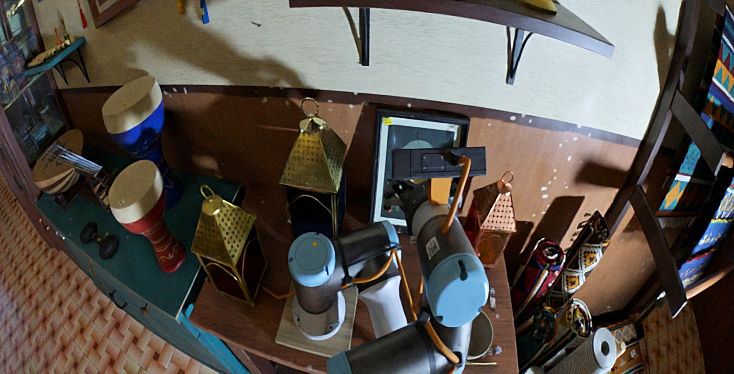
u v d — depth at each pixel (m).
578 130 0.510
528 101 0.530
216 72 0.726
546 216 0.673
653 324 0.660
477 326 0.499
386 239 0.494
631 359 0.529
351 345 0.546
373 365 0.239
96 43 0.792
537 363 0.625
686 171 0.263
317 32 0.599
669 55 0.277
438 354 0.241
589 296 0.817
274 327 0.586
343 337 0.548
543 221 0.686
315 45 0.617
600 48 0.258
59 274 1.436
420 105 0.623
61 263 1.512
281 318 0.588
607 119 0.459
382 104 0.649
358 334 0.563
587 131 0.500
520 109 0.547
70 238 0.753
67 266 1.502
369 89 0.639
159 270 0.692
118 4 0.648
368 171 0.767
